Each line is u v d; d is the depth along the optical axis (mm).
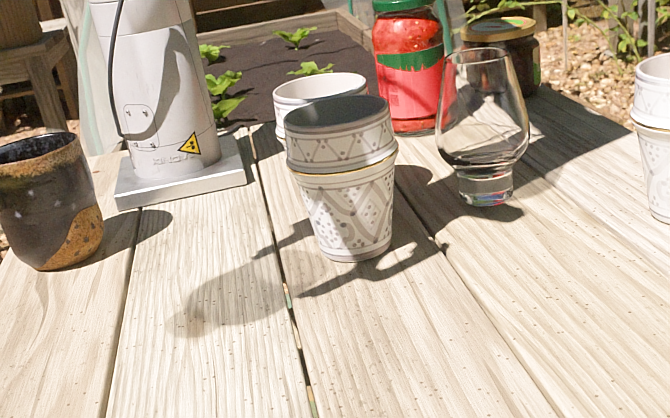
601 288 486
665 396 385
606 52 3958
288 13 4987
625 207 586
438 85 794
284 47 1750
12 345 533
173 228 685
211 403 437
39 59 1946
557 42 4354
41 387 478
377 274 547
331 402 421
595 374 409
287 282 560
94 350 510
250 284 564
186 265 610
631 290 478
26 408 460
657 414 374
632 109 540
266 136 899
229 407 431
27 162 587
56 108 1999
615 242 538
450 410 399
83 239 627
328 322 498
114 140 1104
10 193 594
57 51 2186
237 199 727
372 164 527
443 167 721
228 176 750
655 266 508
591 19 4828
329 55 1611
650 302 463
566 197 619
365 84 613
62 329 543
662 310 453
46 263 626
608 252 526
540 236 563
